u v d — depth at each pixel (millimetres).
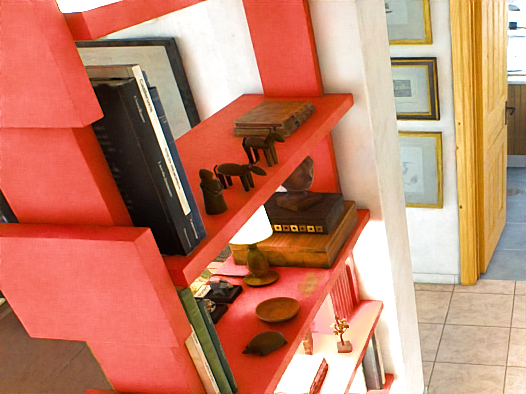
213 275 1711
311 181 1724
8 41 720
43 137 854
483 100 3279
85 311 1007
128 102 848
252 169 1193
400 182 2255
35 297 1003
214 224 1109
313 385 1851
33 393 2478
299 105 1592
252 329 1499
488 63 3297
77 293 982
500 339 3431
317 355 2025
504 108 3909
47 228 943
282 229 1750
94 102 798
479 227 3786
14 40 719
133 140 886
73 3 793
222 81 1994
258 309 1533
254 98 1779
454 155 3361
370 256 2154
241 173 1202
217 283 1593
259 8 1623
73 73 758
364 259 2167
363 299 2288
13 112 783
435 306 3725
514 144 5292
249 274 1694
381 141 1959
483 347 3379
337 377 1930
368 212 2022
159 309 979
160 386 1182
